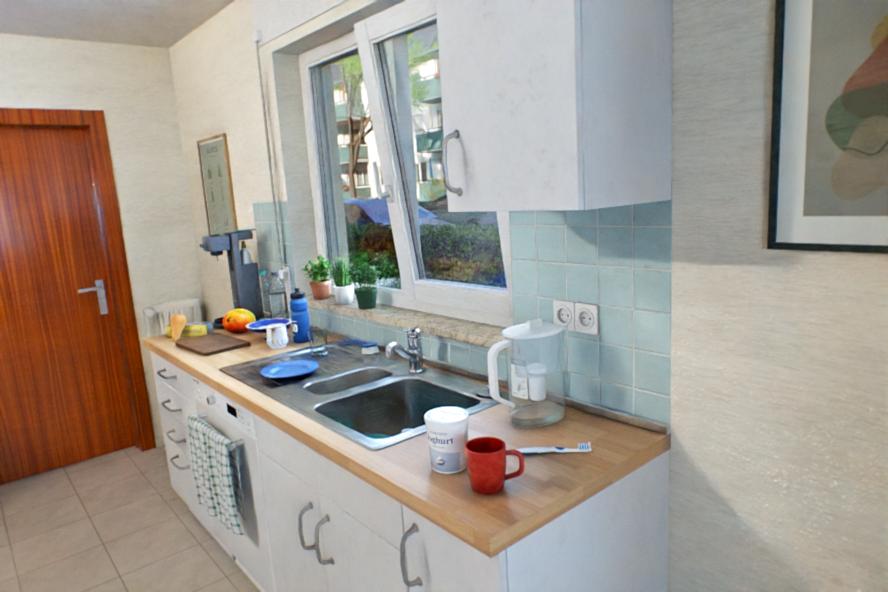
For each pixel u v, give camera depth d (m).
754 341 1.246
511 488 1.220
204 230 3.696
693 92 1.259
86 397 3.652
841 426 1.146
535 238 1.658
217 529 2.450
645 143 1.247
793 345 1.189
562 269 1.603
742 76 1.181
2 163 3.277
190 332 2.774
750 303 1.240
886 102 1.003
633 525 1.367
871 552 1.142
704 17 1.218
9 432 3.418
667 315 1.389
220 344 2.529
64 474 3.522
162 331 3.671
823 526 1.201
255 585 2.403
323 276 2.728
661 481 1.430
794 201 1.135
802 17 1.076
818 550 1.216
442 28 1.329
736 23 1.173
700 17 1.224
